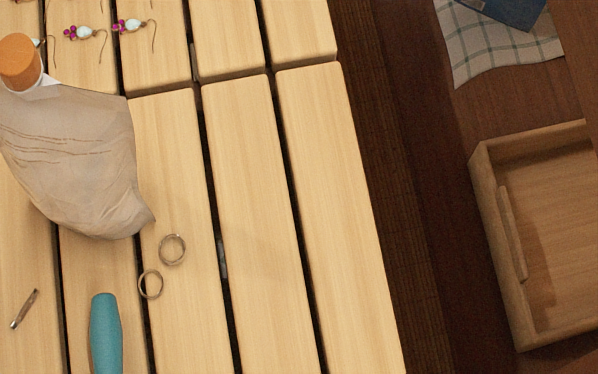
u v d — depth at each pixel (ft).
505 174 2.760
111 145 1.415
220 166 1.902
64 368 1.739
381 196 3.428
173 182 1.880
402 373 1.762
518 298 2.471
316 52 2.028
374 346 1.779
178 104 1.950
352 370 1.757
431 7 3.000
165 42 2.007
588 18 1.399
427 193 2.736
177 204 1.862
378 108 3.575
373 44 3.684
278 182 1.898
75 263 1.795
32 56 1.205
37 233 1.813
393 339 1.787
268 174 1.903
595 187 2.768
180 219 1.850
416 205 3.424
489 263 2.664
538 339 2.400
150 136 1.916
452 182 2.756
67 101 1.321
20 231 1.811
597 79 1.401
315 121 1.960
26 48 1.209
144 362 1.734
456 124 2.835
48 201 1.566
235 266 1.820
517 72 2.929
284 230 1.858
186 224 1.846
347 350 1.772
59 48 1.982
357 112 3.561
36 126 1.368
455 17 2.989
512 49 2.959
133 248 1.831
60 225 1.825
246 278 1.812
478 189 2.695
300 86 1.990
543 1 2.775
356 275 1.833
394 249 3.349
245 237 1.846
